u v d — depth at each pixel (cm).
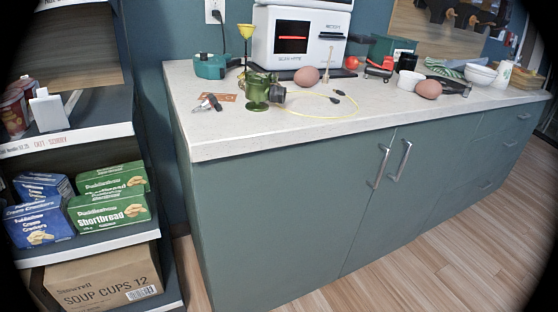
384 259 130.9
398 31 123.4
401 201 94.5
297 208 66.2
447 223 156.6
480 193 150.5
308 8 72.5
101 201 65.4
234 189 52.5
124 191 69.8
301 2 71.7
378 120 58.0
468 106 75.6
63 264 72.1
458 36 147.1
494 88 101.5
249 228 61.6
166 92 84.3
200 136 42.3
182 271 115.7
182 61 85.3
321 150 58.2
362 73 91.6
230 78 71.9
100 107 63.2
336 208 75.1
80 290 72.7
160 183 111.0
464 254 135.5
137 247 82.2
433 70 112.7
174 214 123.9
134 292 84.8
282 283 86.1
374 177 75.5
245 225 60.3
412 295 113.6
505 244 142.4
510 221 160.7
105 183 75.5
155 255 94.3
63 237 64.3
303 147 55.0
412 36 129.5
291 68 80.1
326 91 69.1
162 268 101.4
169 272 100.3
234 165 49.1
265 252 70.6
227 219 56.4
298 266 84.4
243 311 85.1
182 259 121.2
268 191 57.5
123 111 62.0
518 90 108.7
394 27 120.9
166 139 101.5
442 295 113.6
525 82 108.0
